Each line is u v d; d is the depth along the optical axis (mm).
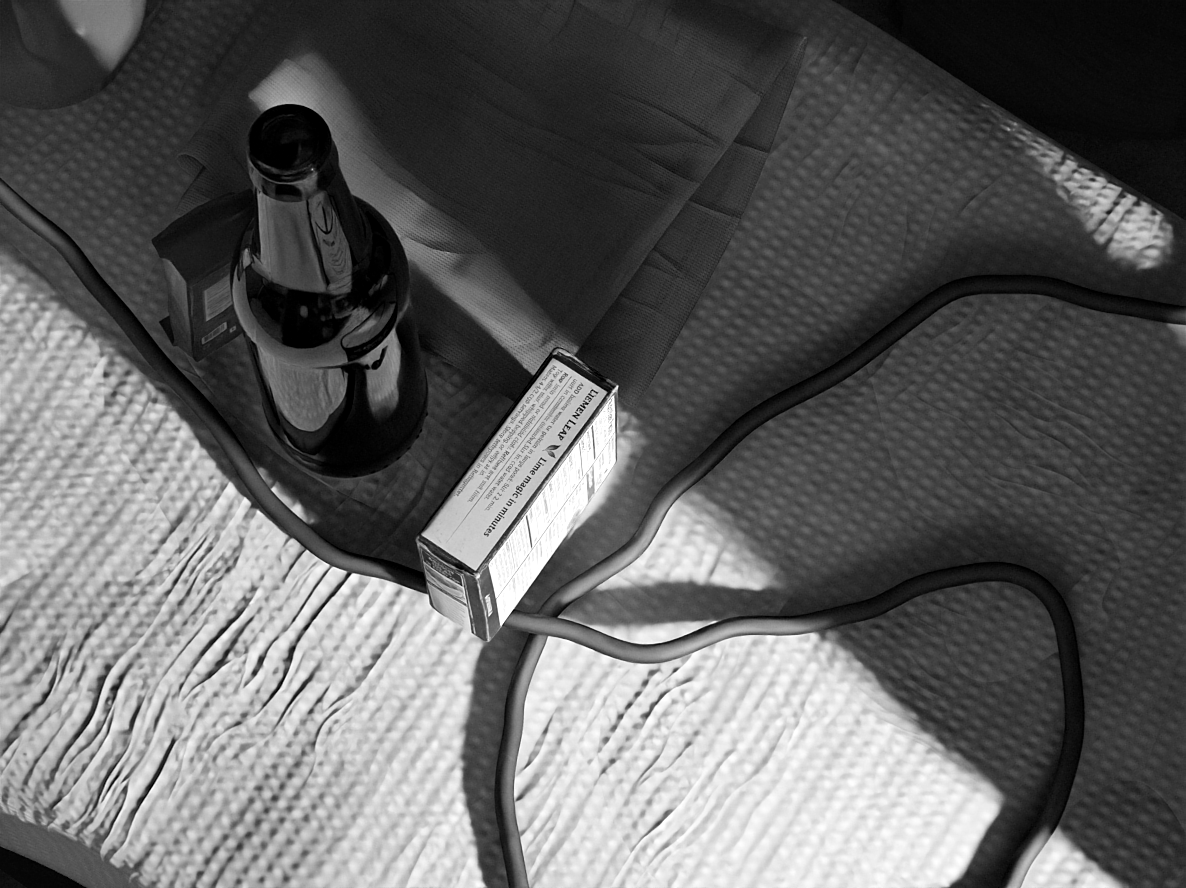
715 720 1262
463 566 1196
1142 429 1301
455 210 1324
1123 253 1324
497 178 1329
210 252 1198
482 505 1203
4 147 1343
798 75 1349
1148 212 1334
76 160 1341
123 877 1274
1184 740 1260
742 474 1296
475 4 1352
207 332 1267
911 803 1252
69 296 1321
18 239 1329
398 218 1321
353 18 1338
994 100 2325
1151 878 1241
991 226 1331
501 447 1211
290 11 1342
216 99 1350
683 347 1313
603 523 1289
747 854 1245
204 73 1354
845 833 1248
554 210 1324
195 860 1244
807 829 1248
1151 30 2161
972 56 2286
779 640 1273
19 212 1268
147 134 1345
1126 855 1244
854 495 1293
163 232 1198
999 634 1274
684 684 1267
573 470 1227
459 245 1317
